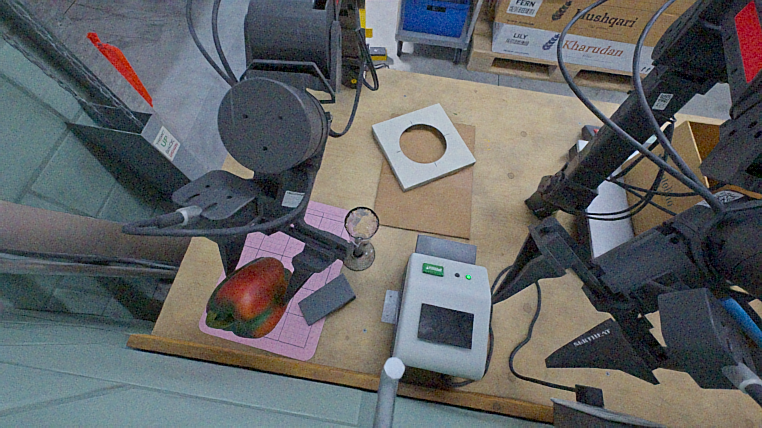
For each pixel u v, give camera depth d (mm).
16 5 598
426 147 728
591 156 499
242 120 202
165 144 999
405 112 772
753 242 188
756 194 557
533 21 1692
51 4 757
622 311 253
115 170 1100
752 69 261
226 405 282
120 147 997
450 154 701
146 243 677
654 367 279
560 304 605
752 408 550
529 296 609
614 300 272
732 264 200
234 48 1996
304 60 249
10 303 853
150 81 1863
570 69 1900
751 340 595
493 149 740
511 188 701
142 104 1060
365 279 608
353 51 637
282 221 196
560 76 1955
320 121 238
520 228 664
